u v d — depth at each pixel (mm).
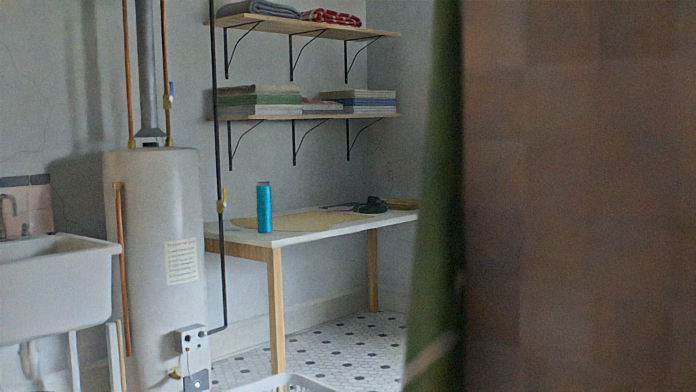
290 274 4255
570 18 946
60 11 3079
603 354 961
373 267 4689
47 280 2504
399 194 4597
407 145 4510
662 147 878
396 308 4693
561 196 983
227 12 3599
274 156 4102
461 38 1109
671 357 895
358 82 4624
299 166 4261
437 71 1111
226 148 3833
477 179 1077
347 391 3341
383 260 4753
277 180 4131
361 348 3985
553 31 965
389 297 4727
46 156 3073
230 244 3356
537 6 978
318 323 4443
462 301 1078
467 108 1076
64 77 3114
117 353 2747
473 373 1119
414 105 4438
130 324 3040
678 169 867
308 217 3798
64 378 3172
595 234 953
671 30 855
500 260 1063
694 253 863
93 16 3200
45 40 3036
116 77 3309
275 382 2833
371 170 4746
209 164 3753
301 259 4319
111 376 2747
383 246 4741
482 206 1076
